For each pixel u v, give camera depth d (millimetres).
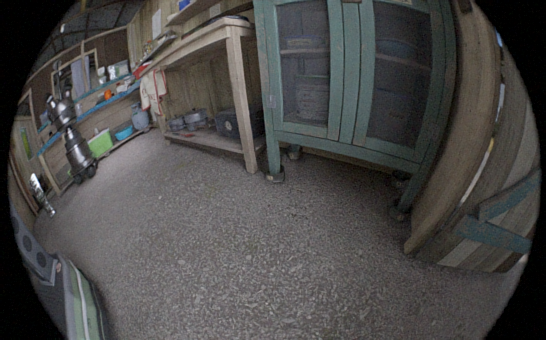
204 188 888
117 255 494
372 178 852
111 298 306
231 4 723
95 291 257
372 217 639
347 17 305
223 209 752
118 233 604
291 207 738
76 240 479
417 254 420
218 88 1297
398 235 539
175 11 882
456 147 288
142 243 576
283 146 1191
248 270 508
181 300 396
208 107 1505
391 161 518
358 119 506
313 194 794
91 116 1392
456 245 279
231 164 1071
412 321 243
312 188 830
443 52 192
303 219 678
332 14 319
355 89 452
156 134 1934
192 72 1323
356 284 423
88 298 180
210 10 799
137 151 1524
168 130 1429
